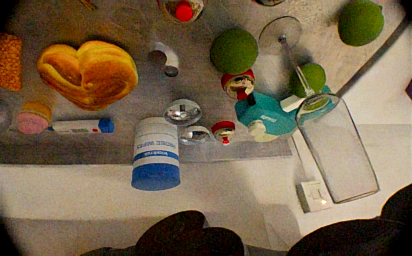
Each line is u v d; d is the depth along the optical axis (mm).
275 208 551
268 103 422
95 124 423
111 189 495
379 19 233
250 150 610
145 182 391
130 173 527
